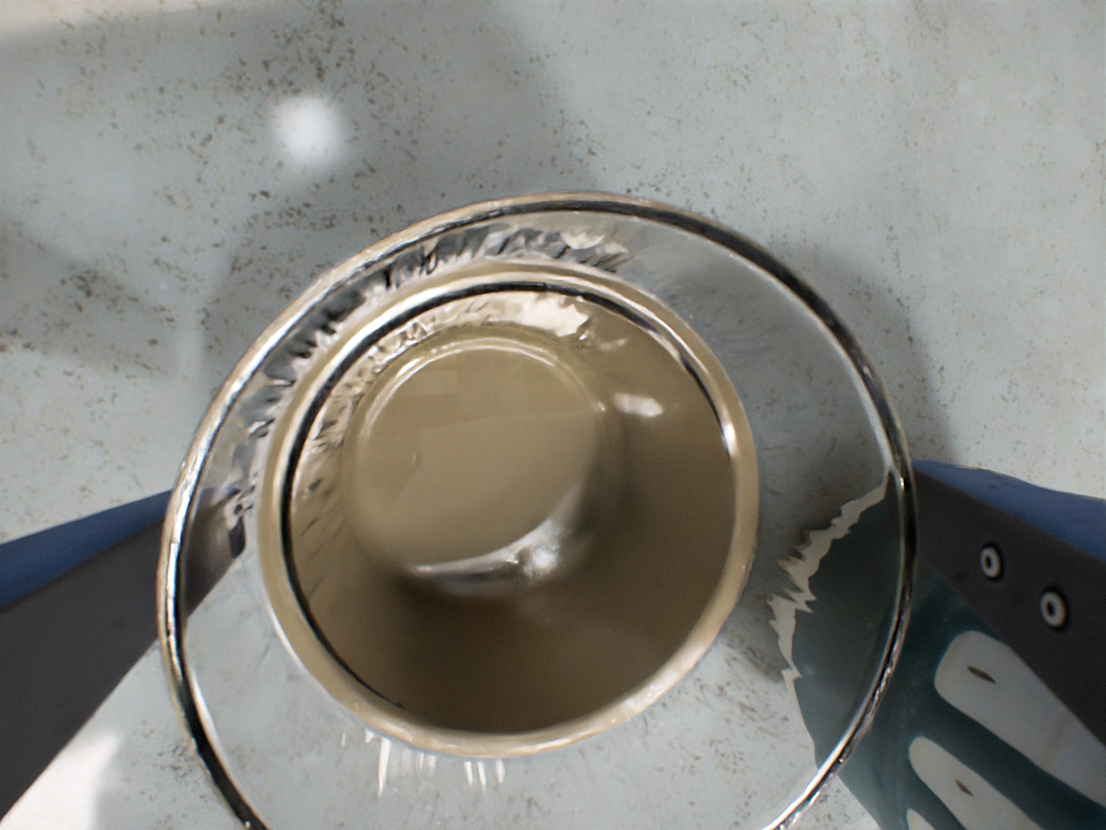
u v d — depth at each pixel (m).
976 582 0.089
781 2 0.168
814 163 0.174
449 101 0.155
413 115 0.154
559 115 0.160
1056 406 0.199
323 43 0.148
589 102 0.161
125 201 0.144
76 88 0.140
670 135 0.166
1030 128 0.186
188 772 0.162
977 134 0.183
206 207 0.148
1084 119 0.189
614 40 0.161
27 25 0.137
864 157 0.177
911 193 0.181
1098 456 0.204
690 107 0.166
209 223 0.148
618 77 0.162
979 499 0.091
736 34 0.166
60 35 0.138
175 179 0.146
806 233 0.176
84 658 0.076
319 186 0.152
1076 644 0.072
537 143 0.160
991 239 0.187
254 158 0.148
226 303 0.151
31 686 0.068
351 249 0.155
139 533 0.087
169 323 0.149
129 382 0.149
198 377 0.151
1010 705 0.107
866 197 0.178
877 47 0.174
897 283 0.183
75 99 0.140
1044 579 0.076
